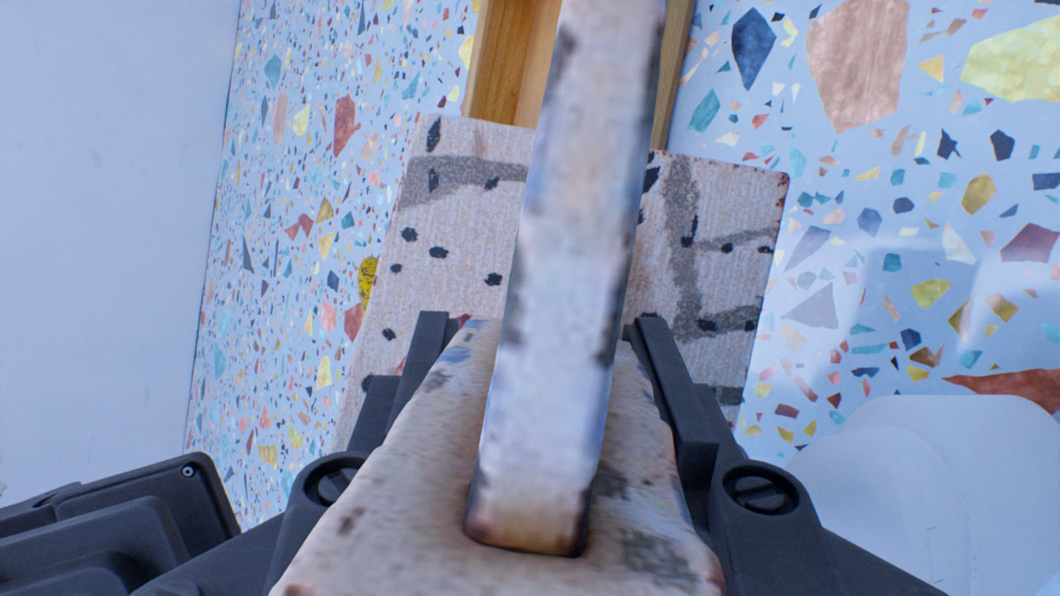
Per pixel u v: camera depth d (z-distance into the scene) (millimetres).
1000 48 282
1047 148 268
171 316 1046
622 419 75
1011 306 273
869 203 317
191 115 1017
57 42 898
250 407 881
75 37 909
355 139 714
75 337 967
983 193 283
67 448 979
